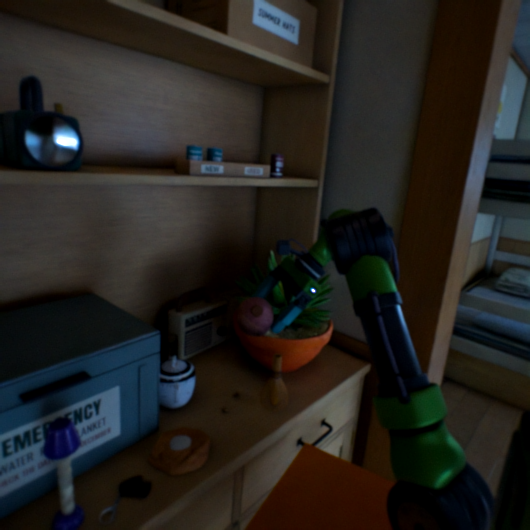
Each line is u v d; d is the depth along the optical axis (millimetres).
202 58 896
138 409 711
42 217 812
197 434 731
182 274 1126
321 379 993
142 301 1043
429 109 925
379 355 439
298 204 1173
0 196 748
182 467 665
